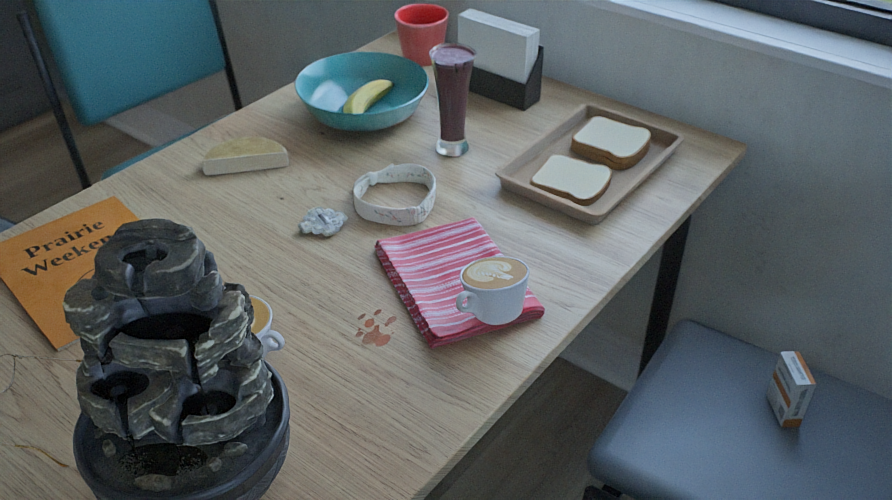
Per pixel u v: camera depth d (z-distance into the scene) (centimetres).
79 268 123.0
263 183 140.9
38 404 103.8
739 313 175.5
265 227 131.5
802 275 161.8
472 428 100.8
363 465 96.7
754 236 164.1
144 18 190.4
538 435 193.6
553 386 205.1
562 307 117.3
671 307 171.8
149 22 191.5
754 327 174.9
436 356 110.0
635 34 158.3
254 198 137.6
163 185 140.5
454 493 181.5
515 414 198.4
